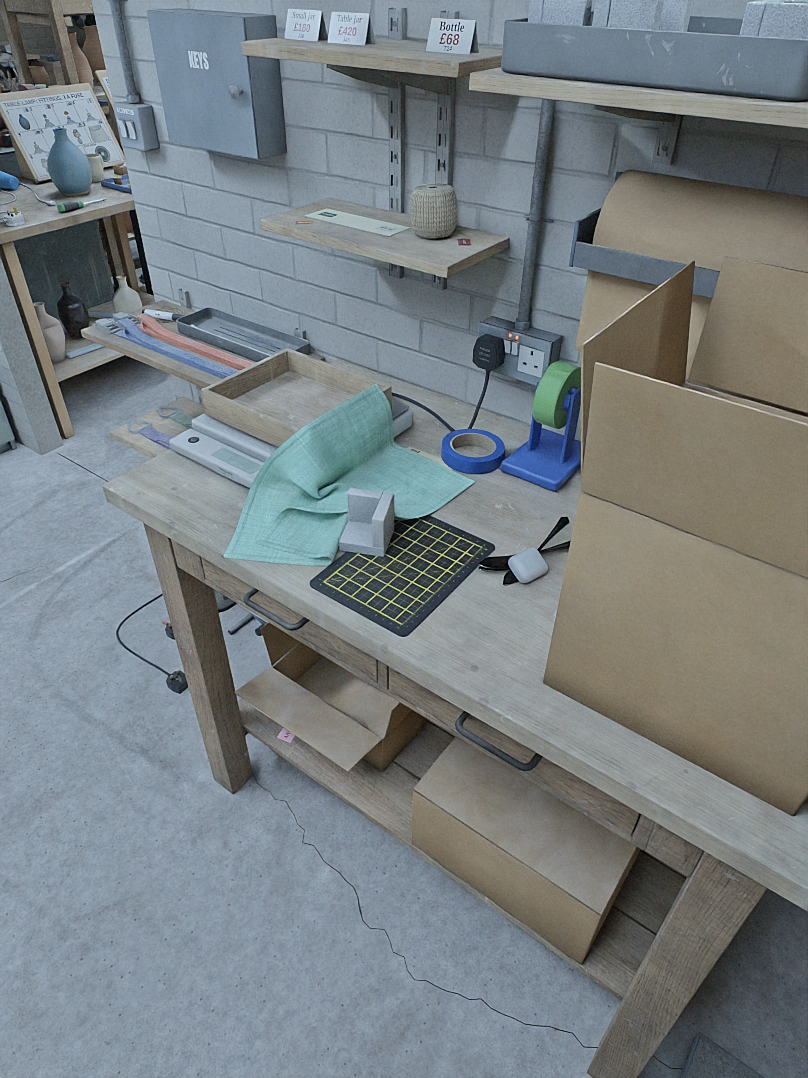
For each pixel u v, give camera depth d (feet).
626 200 3.064
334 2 3.949
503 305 4.267
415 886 5.258
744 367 2.816
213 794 5.818
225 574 3.960
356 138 4.297
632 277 3.061
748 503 1.987
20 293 8.737
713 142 3.210
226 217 5.290
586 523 2.410
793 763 2.395
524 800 4.358
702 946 3.020
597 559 2.460
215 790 5.845
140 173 5.616
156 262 6.059
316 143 4.487
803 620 2.110
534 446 4.222
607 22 2.577
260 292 5.476
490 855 4.245
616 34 2.463
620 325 2.291
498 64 3.273
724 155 3.210
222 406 4.156
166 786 5.870
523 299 4.074
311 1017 4.608
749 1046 4.505
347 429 3.997
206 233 5.507
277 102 4.448
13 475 9.304
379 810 5.010
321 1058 4.438
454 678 2.984
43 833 5.550
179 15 4.301
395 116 4.022
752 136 3.112
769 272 2.625
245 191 5.048
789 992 4.741
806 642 2.140
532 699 2.903
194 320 5.743
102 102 16.542
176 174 5.379
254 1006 4.654
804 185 3.088
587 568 2.507
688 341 2.867
